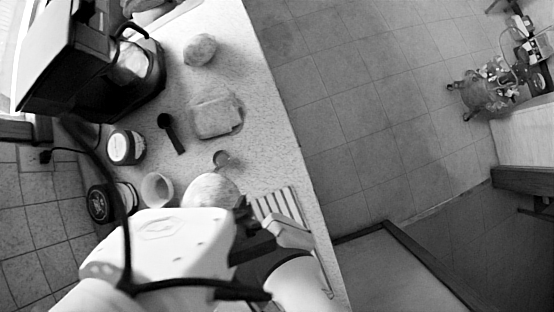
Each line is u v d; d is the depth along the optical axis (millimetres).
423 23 1267
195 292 109
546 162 716
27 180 362
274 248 178
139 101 548
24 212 331
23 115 404
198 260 123
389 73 1325
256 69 535
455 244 1257
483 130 1212
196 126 527
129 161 532
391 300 627
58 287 350
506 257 1162
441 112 1271
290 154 526
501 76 822
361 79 1356
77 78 330
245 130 541
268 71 531
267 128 533
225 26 547
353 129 1372
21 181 343
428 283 610
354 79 1364
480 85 942
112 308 76
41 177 408
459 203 1255
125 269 91
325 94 1394
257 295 112
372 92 1347
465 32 1205
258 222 197
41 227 369
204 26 556
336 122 1387
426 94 1287
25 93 266
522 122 863
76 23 261
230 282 106
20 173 344
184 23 566
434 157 1287
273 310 537
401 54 1307
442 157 1277
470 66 1214
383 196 1347
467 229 1241
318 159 1408
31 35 270
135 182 594
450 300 477
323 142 1402
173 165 572
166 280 95
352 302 714
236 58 543
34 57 262
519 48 1050
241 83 541
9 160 317
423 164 1301
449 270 591
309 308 240
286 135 526
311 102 1409
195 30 560
